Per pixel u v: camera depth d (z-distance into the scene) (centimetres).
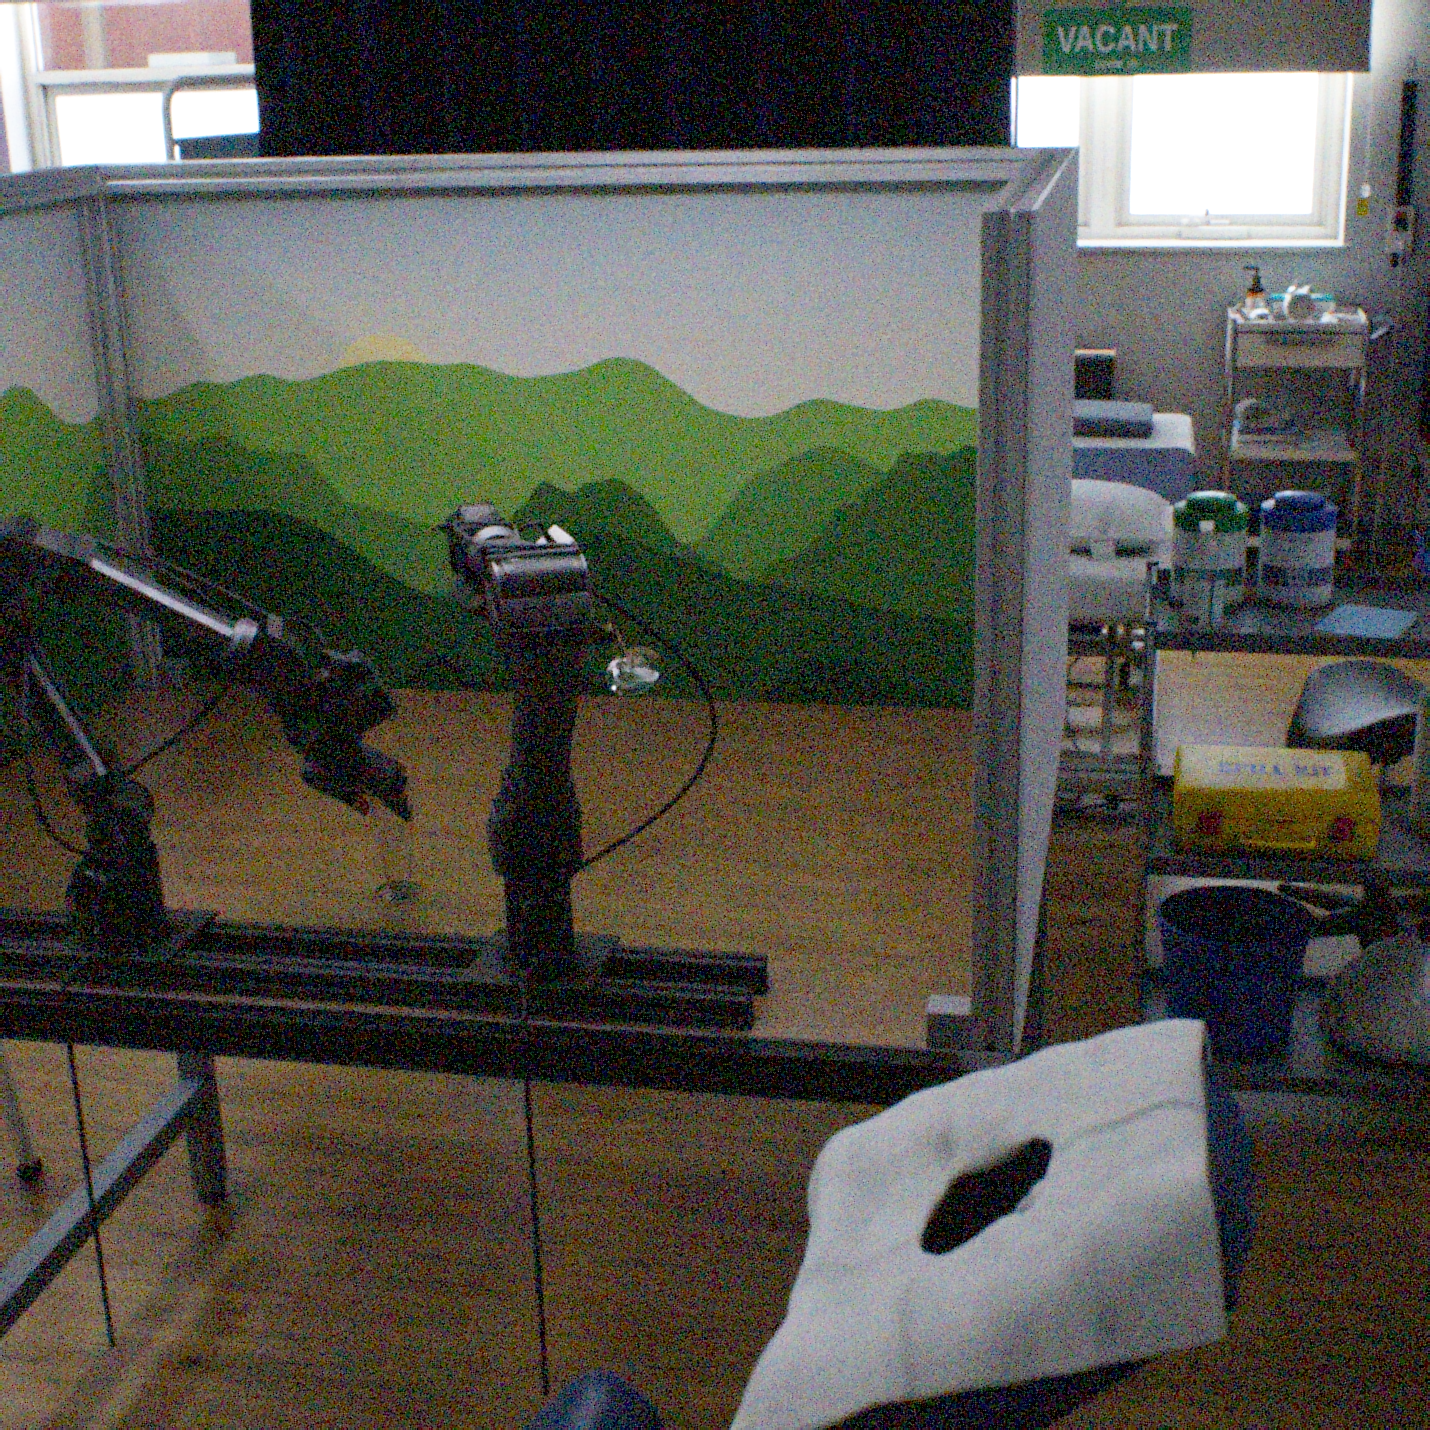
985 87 292.4
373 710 207.2
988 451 173.4
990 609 177.6
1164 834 342.7
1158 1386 280.7
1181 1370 284.0
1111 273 713.6
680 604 290.3
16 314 271.3
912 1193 119.8
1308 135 707.5
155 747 280.0
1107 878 450.5
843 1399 101.7
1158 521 430.8
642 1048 193.9
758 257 273.3
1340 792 327.9
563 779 191.6
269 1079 371.8
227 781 266.2
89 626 294.0
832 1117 353.9
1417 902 407.5
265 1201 332.2
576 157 269.9
